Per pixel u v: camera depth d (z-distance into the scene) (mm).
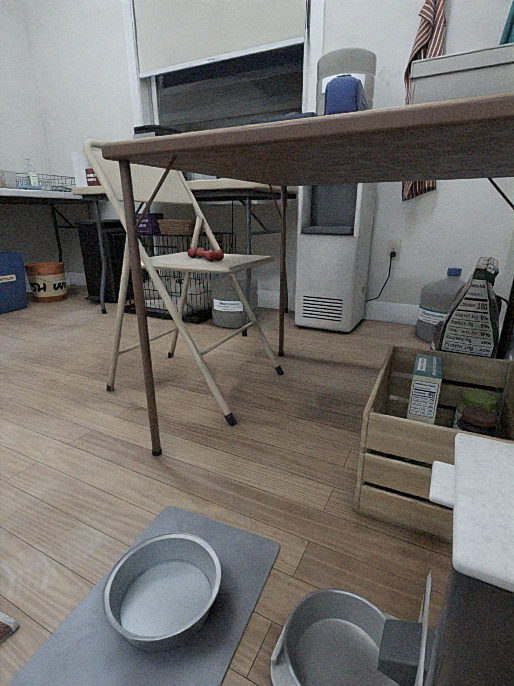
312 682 479
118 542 703
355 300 1883
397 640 436
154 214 2181
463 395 922
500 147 610
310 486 846
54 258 3176
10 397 1266
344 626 544
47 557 673
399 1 1695
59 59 2661
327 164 808
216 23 2079
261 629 555
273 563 657
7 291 2342
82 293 2952
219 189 1706
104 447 991
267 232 1938
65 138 2858
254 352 1671
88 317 2256
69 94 2714
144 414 1155
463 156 703
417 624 444
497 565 262
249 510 778
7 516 765
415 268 2000
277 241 2316
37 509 783
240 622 561
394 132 494
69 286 3246
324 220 1905
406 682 417
